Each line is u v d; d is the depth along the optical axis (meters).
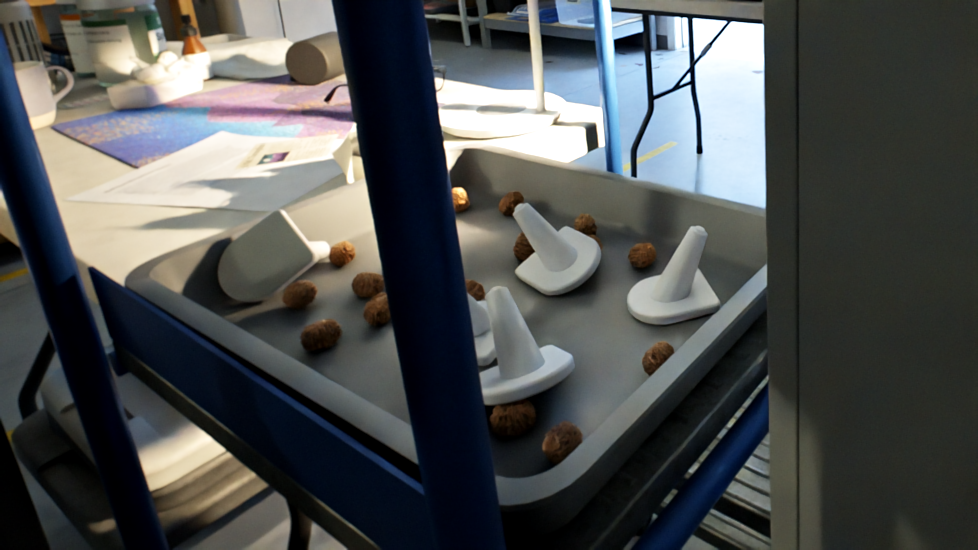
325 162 0.894
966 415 0.264
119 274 0.640
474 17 5.202
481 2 4.947
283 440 0.387
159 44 1.336
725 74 4.189
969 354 0.257
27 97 1.050
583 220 0.640
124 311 0.491
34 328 1.829
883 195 0.259
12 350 1.740
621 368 0.475
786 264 0.291
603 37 0.970
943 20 0.231
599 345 0.499
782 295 0.296
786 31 0.263
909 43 0.239
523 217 0.569
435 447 0.238
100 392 0.530
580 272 0.563
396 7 0.200
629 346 0.498
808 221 0.280
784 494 0.326
